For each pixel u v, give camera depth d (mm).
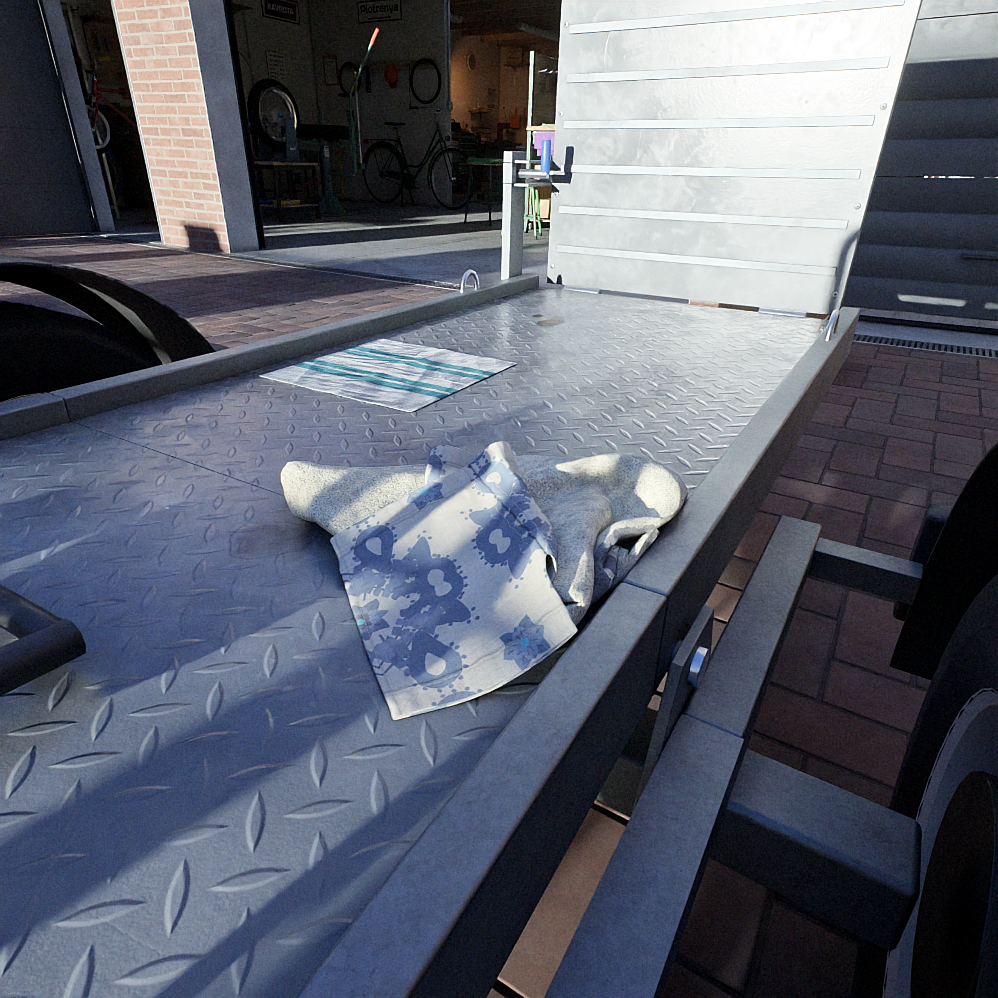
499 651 362
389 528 451
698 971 616
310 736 325
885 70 1050
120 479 570
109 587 431
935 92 2658
